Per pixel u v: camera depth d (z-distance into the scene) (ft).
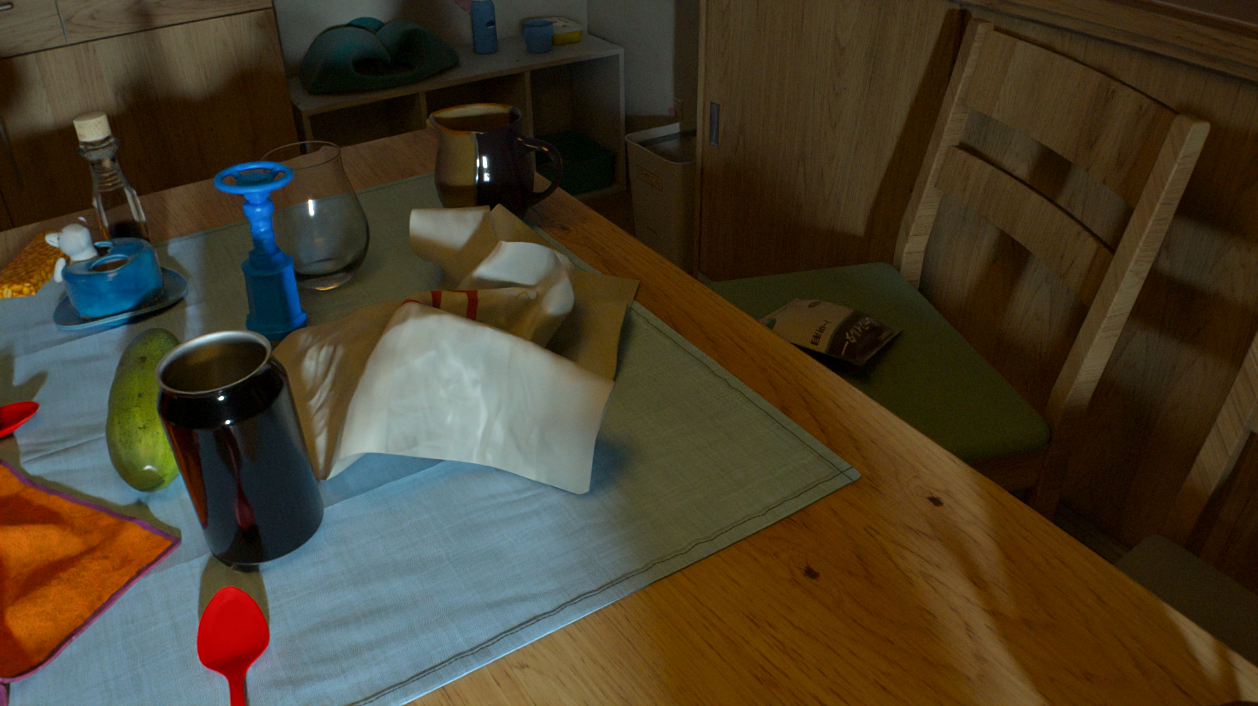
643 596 1.525
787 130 5.428
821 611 1.491
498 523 1.668
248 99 6.023
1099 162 3.204
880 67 4.648
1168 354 3.822
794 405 1.971
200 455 1.405
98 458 1.823
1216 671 1.358
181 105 5.792
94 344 2.200
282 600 1.508
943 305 4.884
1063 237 3.387
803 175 5.436
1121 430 4.147
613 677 1.387
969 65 3.833
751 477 1.769
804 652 1.422
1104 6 3.445
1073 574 1.544
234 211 2.875
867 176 4.985
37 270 2.440
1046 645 1.418
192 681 1.366
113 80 5.482
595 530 1.651
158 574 1.554
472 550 1.611
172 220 2.830
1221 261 3.490
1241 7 3.397
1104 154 3.179
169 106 5.751
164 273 2.468
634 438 1.874
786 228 5.734
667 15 7.562
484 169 2.486
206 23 5.643
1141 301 3.860
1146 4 3.413
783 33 5.182
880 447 1.847
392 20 7.640
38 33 5.111
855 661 1.405
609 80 8.214
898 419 1.925
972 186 3.912
